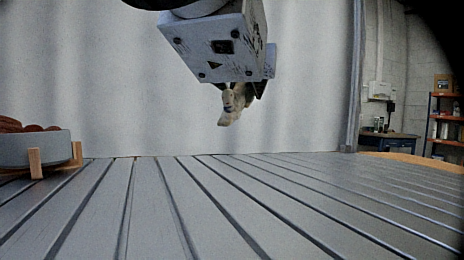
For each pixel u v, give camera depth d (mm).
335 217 258
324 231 223
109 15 581
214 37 158
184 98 675
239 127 733
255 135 767
